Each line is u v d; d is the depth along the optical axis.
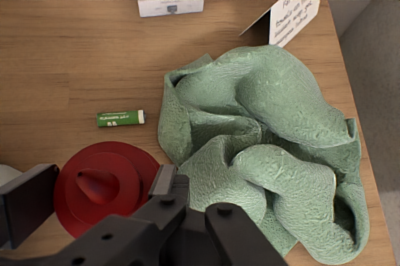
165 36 0.357
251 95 0.292
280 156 0.250
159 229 0.076
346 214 0.299
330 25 0.386
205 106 0.311
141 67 0.341
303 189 0.246
